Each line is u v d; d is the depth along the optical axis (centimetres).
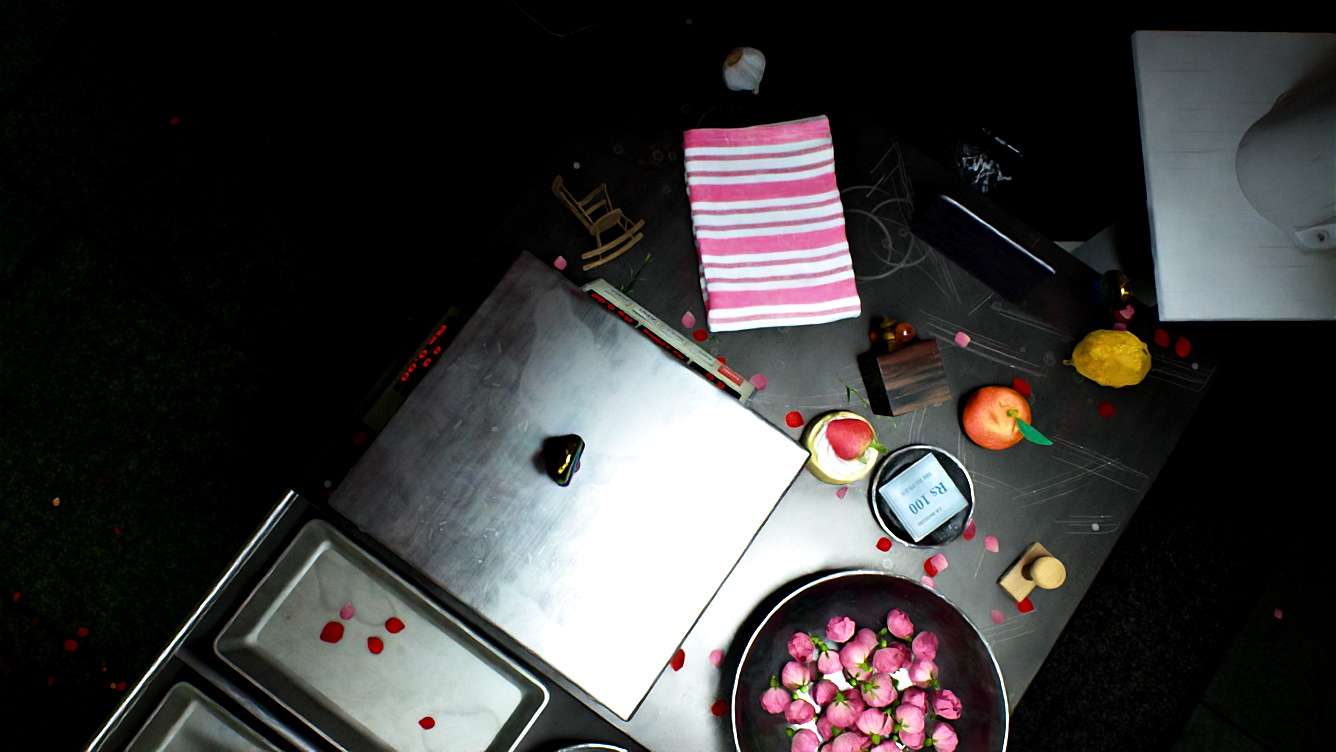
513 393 87.4
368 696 98.8
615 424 87.4
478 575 84.6
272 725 94.0
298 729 95.0
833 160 103.9
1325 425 194.0
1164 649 184.9
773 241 103.0
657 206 104.2
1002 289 102.9
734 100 106.7
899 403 95.2
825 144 103.3
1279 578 188.6
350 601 100.2
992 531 100.3
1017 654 98.3
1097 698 182.7
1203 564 188.0
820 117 104.0
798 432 100.9
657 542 85.9
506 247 102.6
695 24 108.0
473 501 85.6
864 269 104.3
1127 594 186.3
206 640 100.0
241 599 100.8
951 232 99.3
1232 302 102.1
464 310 94.9
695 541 86.1
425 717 98.6
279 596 99.7
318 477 97.6
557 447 86.8
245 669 95.9
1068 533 100.7
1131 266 130.1
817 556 98.9
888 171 106.3
